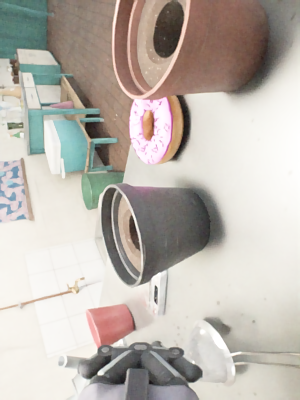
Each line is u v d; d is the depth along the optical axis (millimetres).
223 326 275
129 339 609
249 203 221
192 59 138
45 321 1454
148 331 484
